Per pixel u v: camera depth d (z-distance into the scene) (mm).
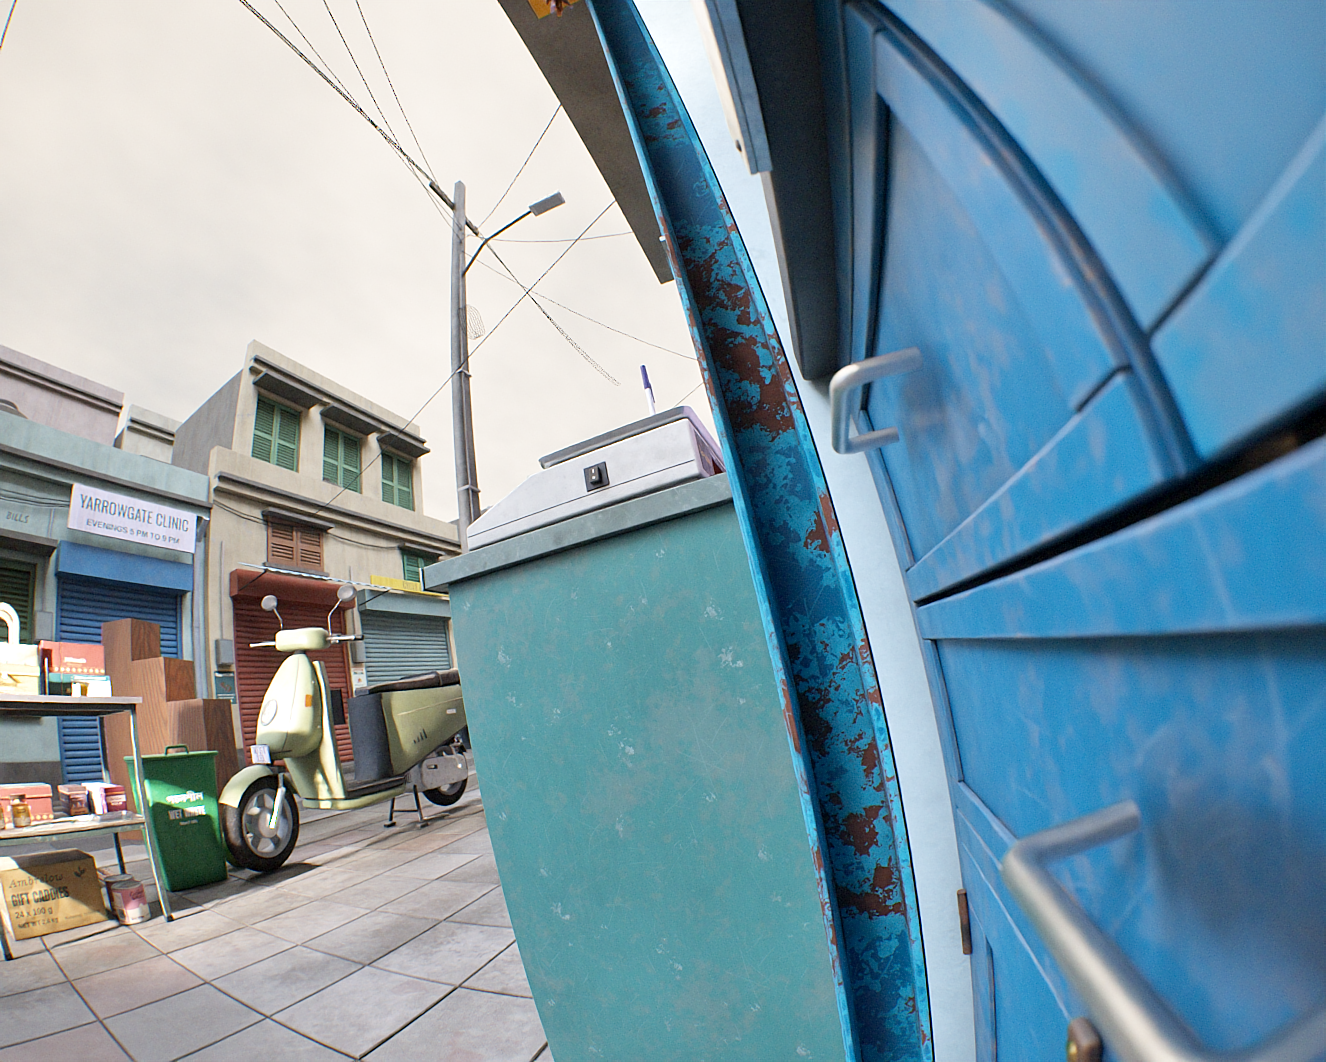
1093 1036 76
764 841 488
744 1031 448
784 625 401
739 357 449
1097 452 77
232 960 824
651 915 505
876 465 320
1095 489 81
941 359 159
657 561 572
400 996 774
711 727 525
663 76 492
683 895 500
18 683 850
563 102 1801
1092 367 71
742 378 445
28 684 885
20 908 584
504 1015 721
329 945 992
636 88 562
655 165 521
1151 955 69
